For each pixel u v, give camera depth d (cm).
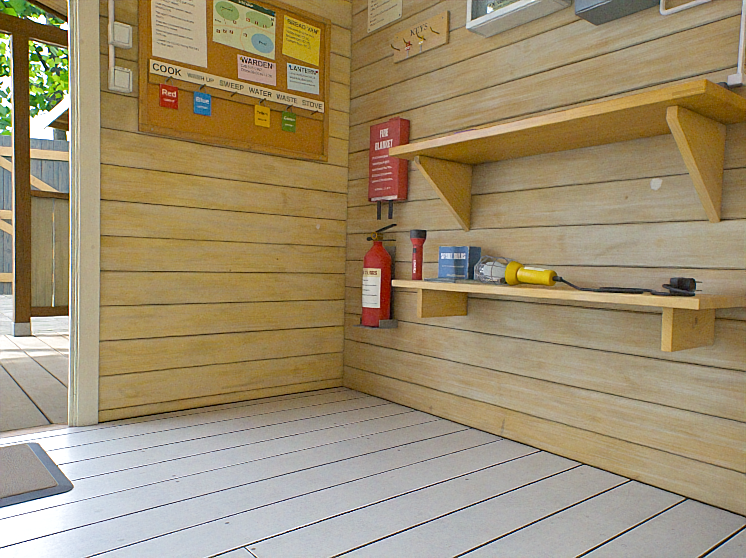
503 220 182.6
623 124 134.2
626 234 151.5
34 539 112.4
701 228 137.6
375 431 186.2
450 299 188.8
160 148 196.7
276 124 223.0
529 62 175.0
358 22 241.1
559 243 167.0
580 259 161.8
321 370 243.7
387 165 218.9
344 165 246.0
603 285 156.5
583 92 161.1
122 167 189.4
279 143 224.2
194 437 175.5
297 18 226.7
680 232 141.2
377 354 232.3
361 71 239.7
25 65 374.2
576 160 162.7
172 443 170.0
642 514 130.3
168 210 199.4
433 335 207.2
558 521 125.0
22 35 372.7
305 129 231.4
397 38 219.5
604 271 156.3
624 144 152.0
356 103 242.4
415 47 211.7
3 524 118.1
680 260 141.2
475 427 192.1
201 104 200.4
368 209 236.4
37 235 385.4
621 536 119.3
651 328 146.7
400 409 214.9
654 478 146.5
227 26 208.5
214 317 212.0
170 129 196.4
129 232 191.7
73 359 184.0
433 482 144.4
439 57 204.5
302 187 233.3
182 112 199.7
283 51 223.3
